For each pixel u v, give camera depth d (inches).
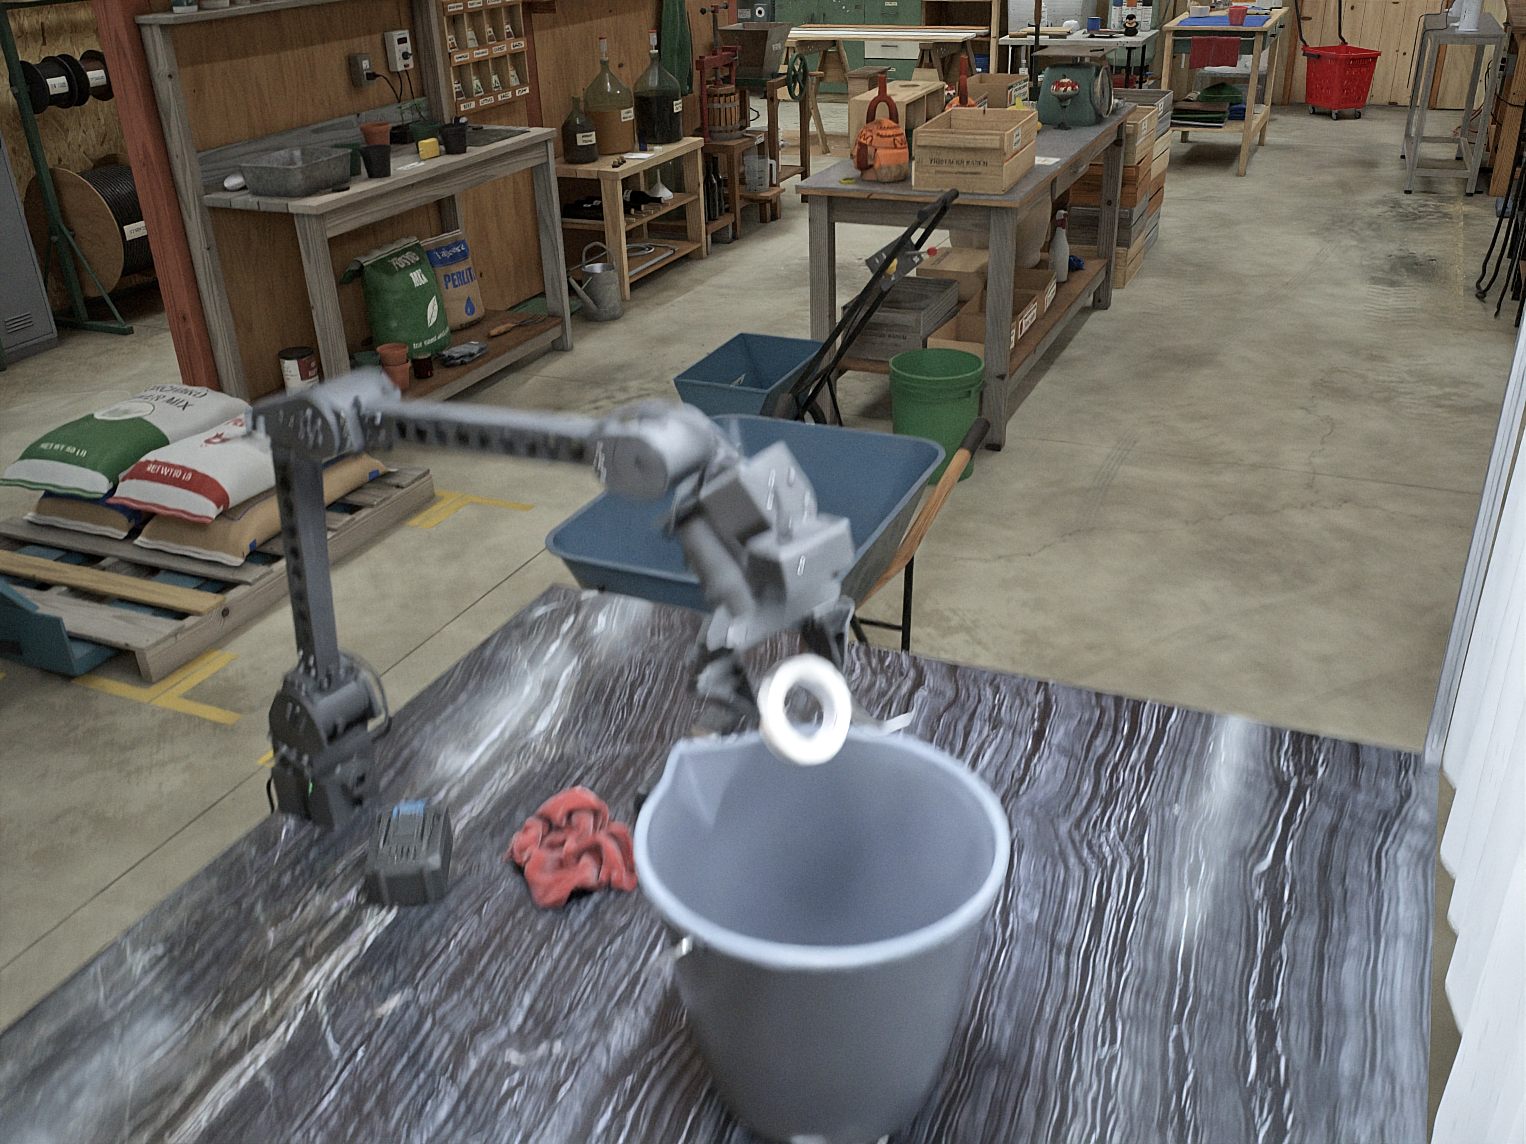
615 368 219.24
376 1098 49.10
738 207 290.04
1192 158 353.49
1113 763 65.71
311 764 61.43
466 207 232.83
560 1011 52.56
